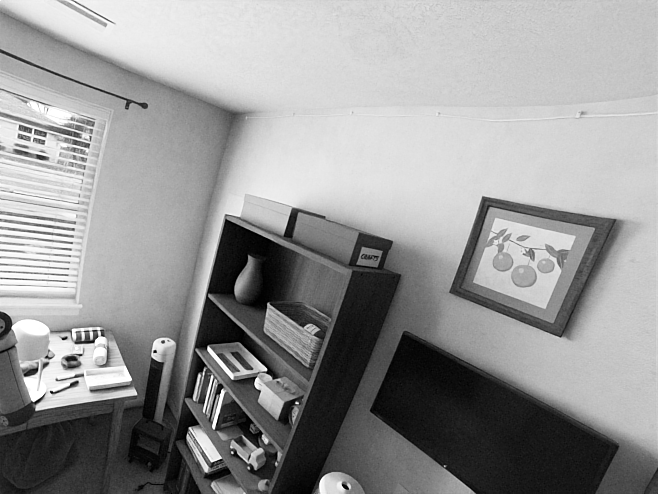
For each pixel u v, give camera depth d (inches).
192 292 91.78
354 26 29.27
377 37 30.01
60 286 70.31
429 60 31.14
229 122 84.94
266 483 45.53
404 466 39.60
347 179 53.36
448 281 38.97
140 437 76.31
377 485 42.09
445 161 40.70
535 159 32.45
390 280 41.73
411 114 45.13
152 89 69.76
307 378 39.36
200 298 87.68
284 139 67.29
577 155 29.64
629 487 25.43
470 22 23.70
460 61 29.39
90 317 76.49
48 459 61.00
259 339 46.80
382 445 42.55
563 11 20.58
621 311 26.28
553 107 31.52
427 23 25.44
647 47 22.19
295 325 43.45
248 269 58.33
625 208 26.79
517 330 32.19
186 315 93.46
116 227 74.61
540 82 28.40
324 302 52.92
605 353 26.71
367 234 38.46
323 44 34.71
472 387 32.20
